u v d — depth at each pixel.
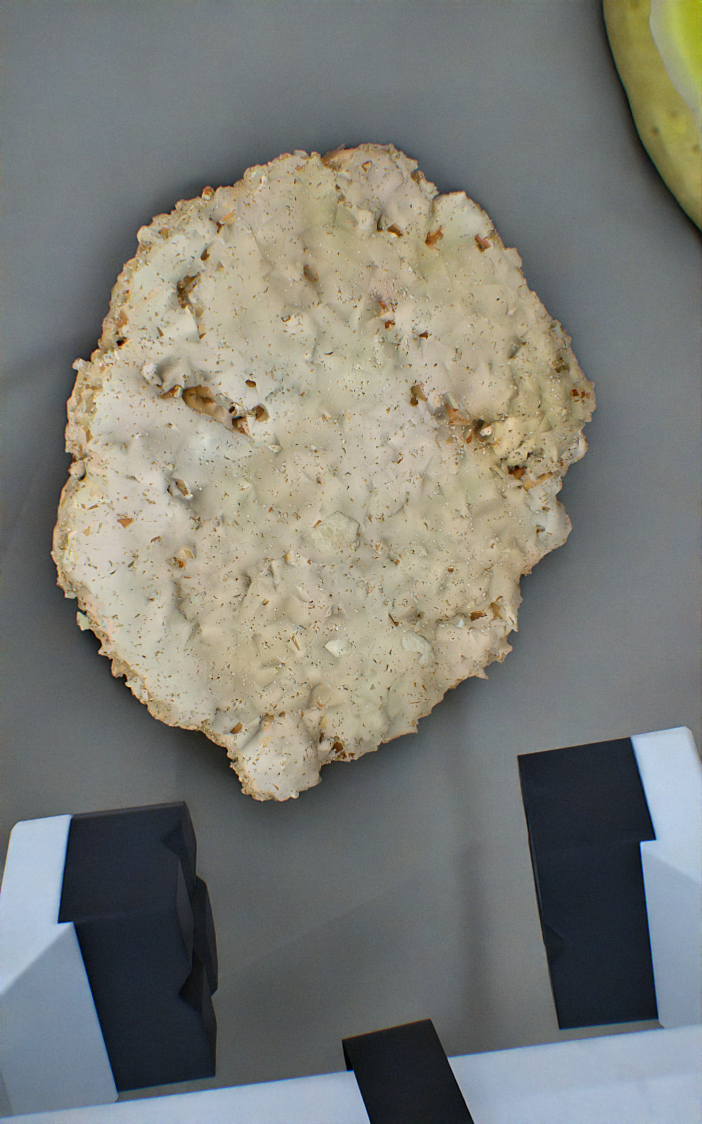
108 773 0.257
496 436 0.263
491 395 0.260
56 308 0.247
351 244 0.252
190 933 0.182
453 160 0.267
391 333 0.255
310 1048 0.274
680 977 0.176
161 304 0.242
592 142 0.275
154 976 0.179
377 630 0.258
